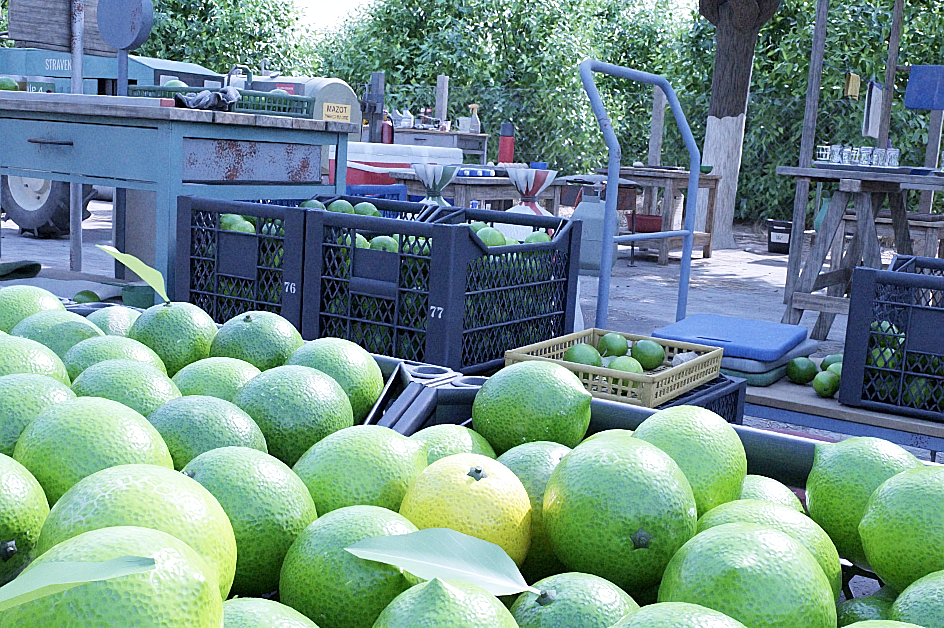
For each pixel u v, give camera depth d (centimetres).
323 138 286.9
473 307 209.5
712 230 823.3
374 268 209.6
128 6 342.0
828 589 40.6
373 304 212.0
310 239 216.7
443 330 201.5
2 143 272.4
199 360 67.5
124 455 48.5
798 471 59.3
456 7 1464.4
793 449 59.4
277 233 222.6
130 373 59.8
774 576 39.3
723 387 217.0
